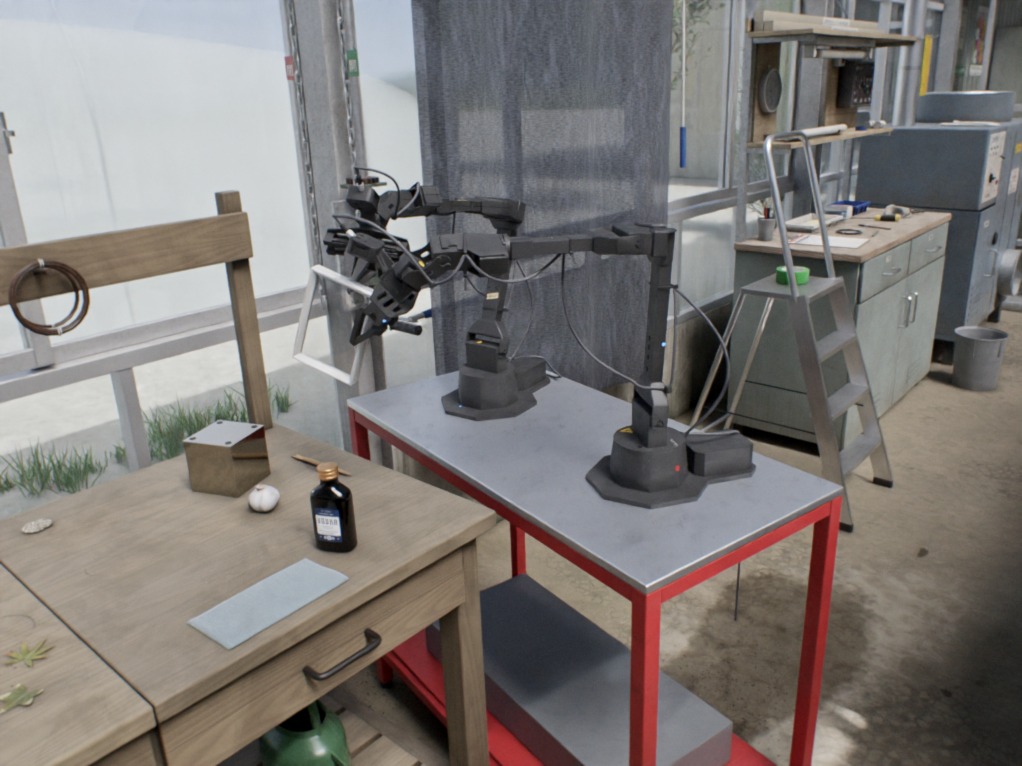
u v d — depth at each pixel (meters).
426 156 2.101
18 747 0.903
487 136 2.252
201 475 1.467
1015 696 2.035
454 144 2.139
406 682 2.001
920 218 3.756
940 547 2.697
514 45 2.308
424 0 1.987
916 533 2.785
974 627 2.298
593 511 1.360
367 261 1.266
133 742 0.967
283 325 2.112
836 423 3.278
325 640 1.169
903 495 3.042
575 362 2.717
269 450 1.650
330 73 2.009
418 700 2.102
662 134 2.879
